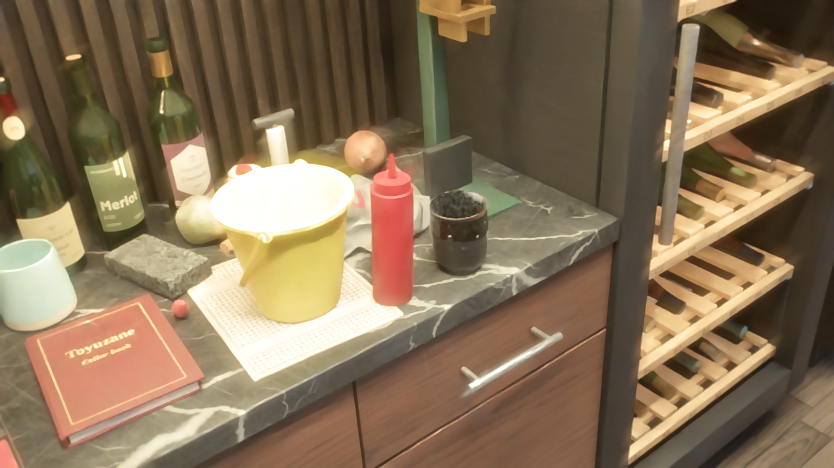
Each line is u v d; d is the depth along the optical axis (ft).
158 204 4.435
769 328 6.598
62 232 3.713
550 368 4.194
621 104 3.764
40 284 3.384
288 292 3.264
